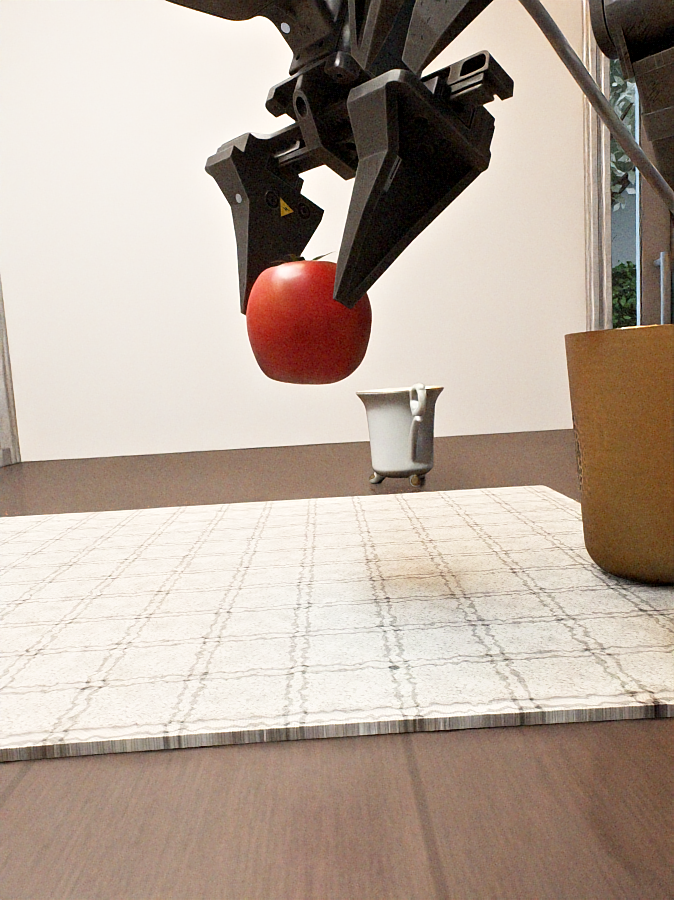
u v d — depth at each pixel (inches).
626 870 6.03
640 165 16.06
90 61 41.68
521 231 43.23
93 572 16.04
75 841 6.84
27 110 41.89
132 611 13.10
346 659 10.32
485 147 11.68
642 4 20.15
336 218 42.91
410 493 23.80
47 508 26.16
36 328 43.22
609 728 8.32
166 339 43.45
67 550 18.39
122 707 9.22
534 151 42.75
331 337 11.87
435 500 22.28
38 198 42.42
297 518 20.73
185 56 41.76
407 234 11.94
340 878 6.12
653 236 71.35
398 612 12.18
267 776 7.73
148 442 44.09
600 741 8.05
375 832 6.69
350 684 9.48
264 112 42.18
